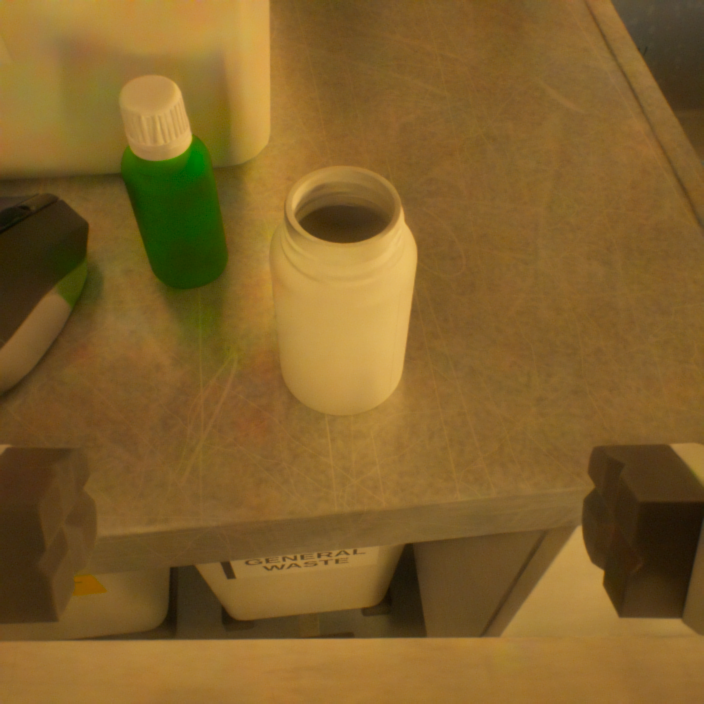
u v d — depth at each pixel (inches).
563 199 13.66
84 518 4.08
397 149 14.36
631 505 3.60
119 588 34.09
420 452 10.59
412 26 16.82
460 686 2.00
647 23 24.78
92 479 10.23
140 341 11.59
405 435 10.74
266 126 13.75
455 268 12.62
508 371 11.43
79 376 11.19
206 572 33.66
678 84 26.85
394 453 10.57
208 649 2.16
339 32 16.61
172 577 43.11
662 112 15.14
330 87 15.44
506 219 13.33
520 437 10.76
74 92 12.07
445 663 2.10
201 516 9.95
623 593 3.71
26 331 10.90
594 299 12.30
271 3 17.23
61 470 3.82
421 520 10.64
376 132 14.64
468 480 10.35
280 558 32.78
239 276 12.41
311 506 10.07
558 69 16.00
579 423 10.92
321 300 8.71
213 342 11.61
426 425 10.84
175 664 2.09
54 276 11.28
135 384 11.13
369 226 10.09
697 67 26.37
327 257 8.39
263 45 12.23
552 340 11.79
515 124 14.89
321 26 16.73
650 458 3.89
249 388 11.14
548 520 11.22
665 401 11.18
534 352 11.65
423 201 13.55
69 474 3.87
